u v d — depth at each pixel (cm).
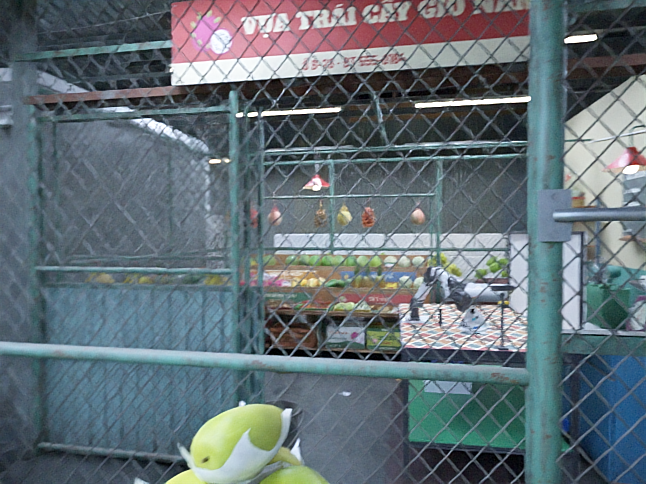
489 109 780.5
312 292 507.8
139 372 260.8
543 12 84.6
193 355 108.2
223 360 106.3
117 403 262.5
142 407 259.6
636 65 202.3
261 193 247.1
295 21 225.3
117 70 799.8
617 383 225.1
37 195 269.9
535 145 86.7
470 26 209.8
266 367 104.3
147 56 743.3
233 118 237.4
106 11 621.5
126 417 261.7
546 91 84.6
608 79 506.4
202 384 252.2
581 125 439.7
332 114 831.7
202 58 235.0
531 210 93.1
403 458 244.2
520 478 244.5
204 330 252.0
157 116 257.5
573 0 474.4
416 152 853.6
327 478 245.1
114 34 675.5
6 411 287.6
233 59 231.9
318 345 476.8
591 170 415.6
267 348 519.4
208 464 54.1
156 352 110.2
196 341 252.1
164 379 256.4
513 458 266.1
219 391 250.4
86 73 810.3
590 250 417.4
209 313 250.1
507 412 278.5
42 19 639.4
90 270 256.6
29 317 264.8
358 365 100.5
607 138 378.1
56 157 270.3
